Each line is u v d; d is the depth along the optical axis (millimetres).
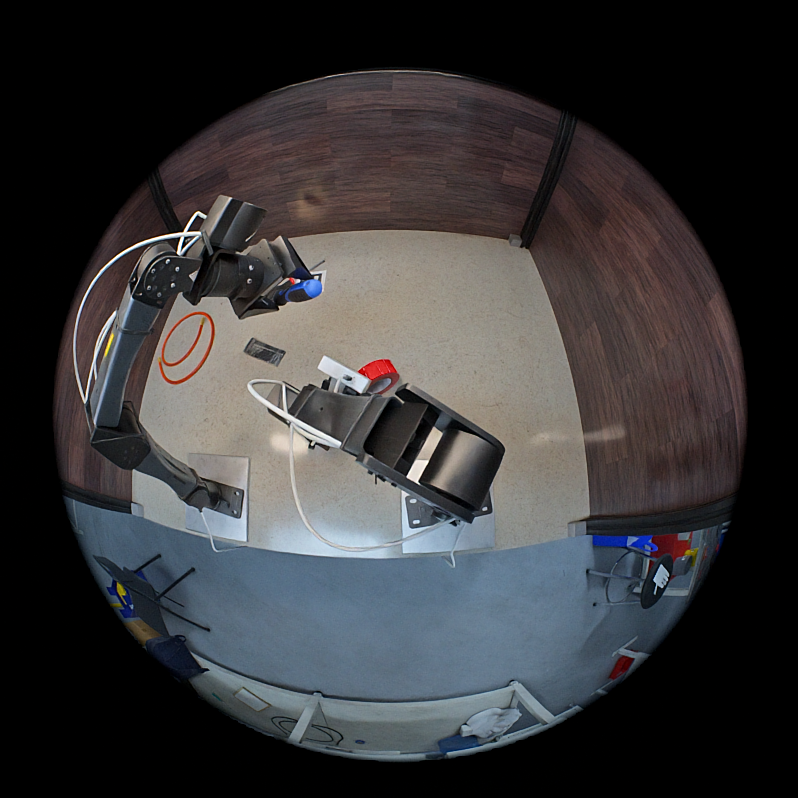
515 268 866
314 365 730
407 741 744
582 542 1346
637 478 453
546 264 803
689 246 182
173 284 207
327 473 648
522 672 1072
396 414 270
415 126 477
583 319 653
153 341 724
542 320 799
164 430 661
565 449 677
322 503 627
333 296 800
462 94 317
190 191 520
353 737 748
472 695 964
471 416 698
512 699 886
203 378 714
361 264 844
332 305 790
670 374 353
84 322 312
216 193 590
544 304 821
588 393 662
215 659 998
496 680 1064
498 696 910
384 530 613
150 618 685
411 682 1080
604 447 589
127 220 328
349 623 1208
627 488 484
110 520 1214
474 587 1285
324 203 763
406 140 534
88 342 360
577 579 1274
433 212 824
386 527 615
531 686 1011
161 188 401
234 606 1182
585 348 661
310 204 757
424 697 1032
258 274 328
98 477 421
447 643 1176
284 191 680
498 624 1209
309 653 1125
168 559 1219
